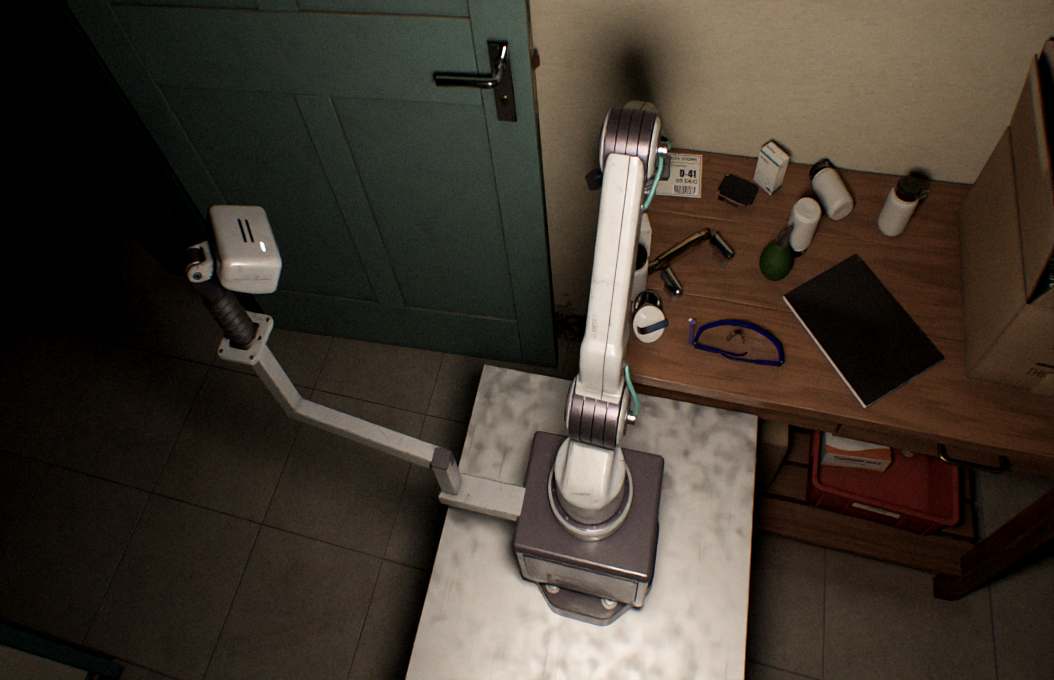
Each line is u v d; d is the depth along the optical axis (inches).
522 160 58.70
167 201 83.01
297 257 78.28
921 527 63.55
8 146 116.86
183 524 80.87
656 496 38.54
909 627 67.23
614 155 29.68
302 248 76.66
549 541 38.00
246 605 75.56
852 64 48.76
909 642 66.62
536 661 43.20
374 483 80.63
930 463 67.32
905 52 47.06
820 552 71.45
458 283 75.45
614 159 29.73
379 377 87.26
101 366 92.96
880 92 49.81
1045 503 51.44
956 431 44.25
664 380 48.29
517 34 49.22
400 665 70.89
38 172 112.88
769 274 49.74
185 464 84.56
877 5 45.16
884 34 46.50
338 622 73.62
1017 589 67.73
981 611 67.18
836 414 45.72
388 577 75.29
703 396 51.58
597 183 43.81
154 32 56.30
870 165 54.84
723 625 42.95
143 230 90.96
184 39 56.20
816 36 47.90
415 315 81.91
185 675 72.78
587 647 43.25
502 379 52.83
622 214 30.33
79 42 61.13
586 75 55.62
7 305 100.01
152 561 79.15
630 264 31.04
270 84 58.06
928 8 44.44
